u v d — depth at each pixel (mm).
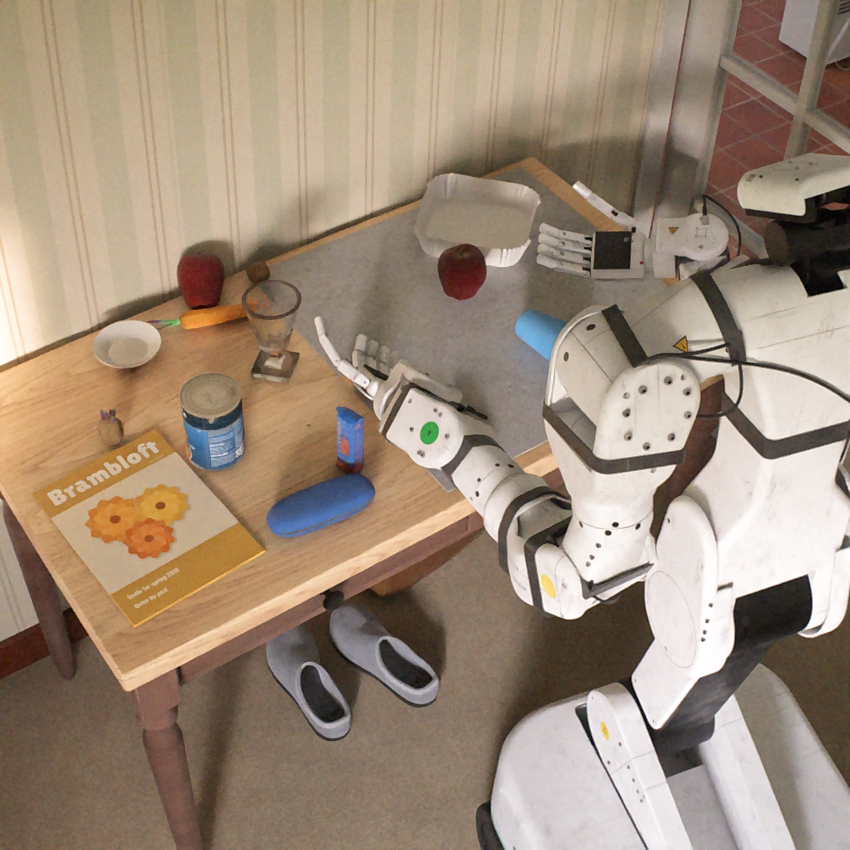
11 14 1698
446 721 2519
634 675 1955
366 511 1892
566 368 1360
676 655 1662
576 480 1381
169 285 2192
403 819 2371
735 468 1517
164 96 1944
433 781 2428
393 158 2320
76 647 2593
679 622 1632
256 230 2233
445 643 2643
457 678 2587
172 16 1861
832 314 1349
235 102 2033
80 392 2031
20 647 2504
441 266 2155
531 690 2574
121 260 2095
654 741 1962
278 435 1986
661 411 1303
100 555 1812
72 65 1811
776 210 1299
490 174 2457
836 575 1612
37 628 2505
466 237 2321
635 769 1924
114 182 1989
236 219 2190
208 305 2156
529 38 2329
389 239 2310
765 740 2076
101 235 2038
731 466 1526
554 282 2249
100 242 2046
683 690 1798
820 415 1435
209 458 1912
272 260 2263
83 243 2026
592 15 2387
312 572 1814
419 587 2736
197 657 1827
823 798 2002
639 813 1946
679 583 1607
